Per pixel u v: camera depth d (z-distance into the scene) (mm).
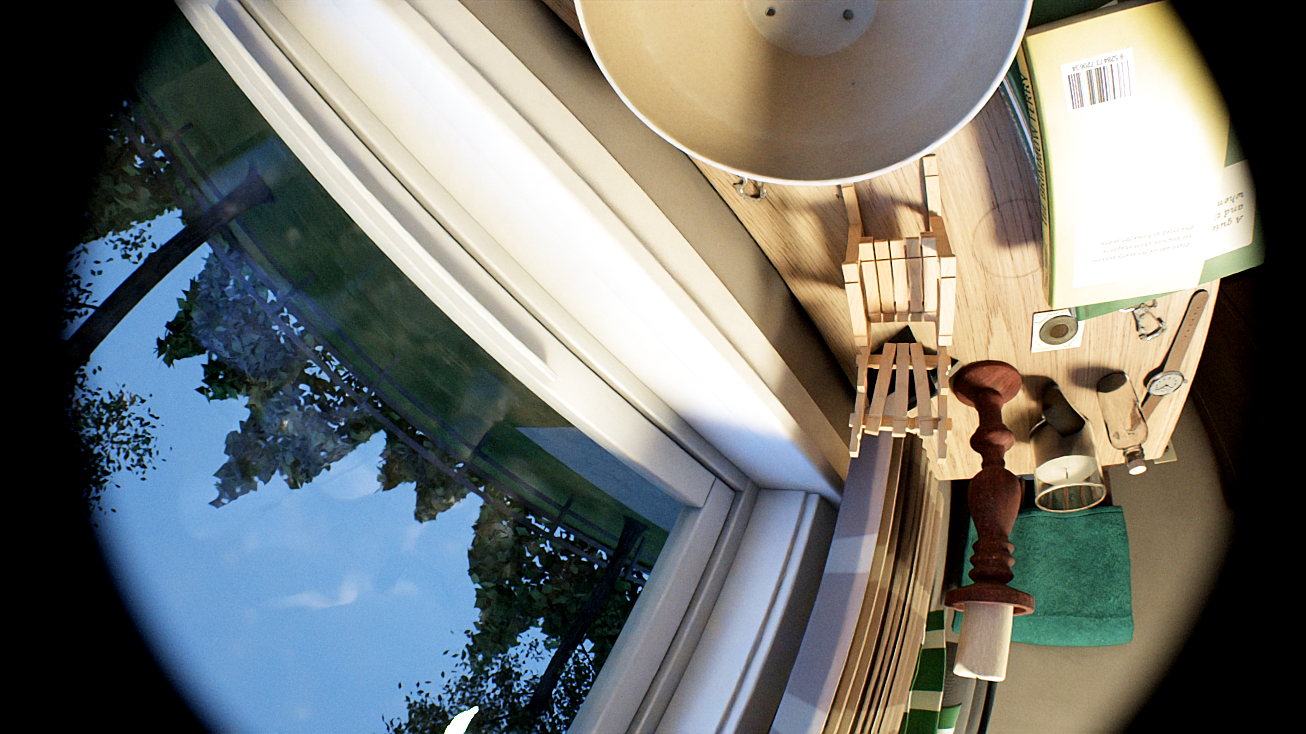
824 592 217
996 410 275
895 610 221
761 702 211
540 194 185
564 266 225
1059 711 338
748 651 233
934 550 315
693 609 278
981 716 383
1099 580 429
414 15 132
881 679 188
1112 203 114
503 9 208
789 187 273
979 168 188
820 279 325
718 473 334
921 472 295
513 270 242
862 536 218
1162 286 116
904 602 236
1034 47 94
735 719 196
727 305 277
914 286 232
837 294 328
